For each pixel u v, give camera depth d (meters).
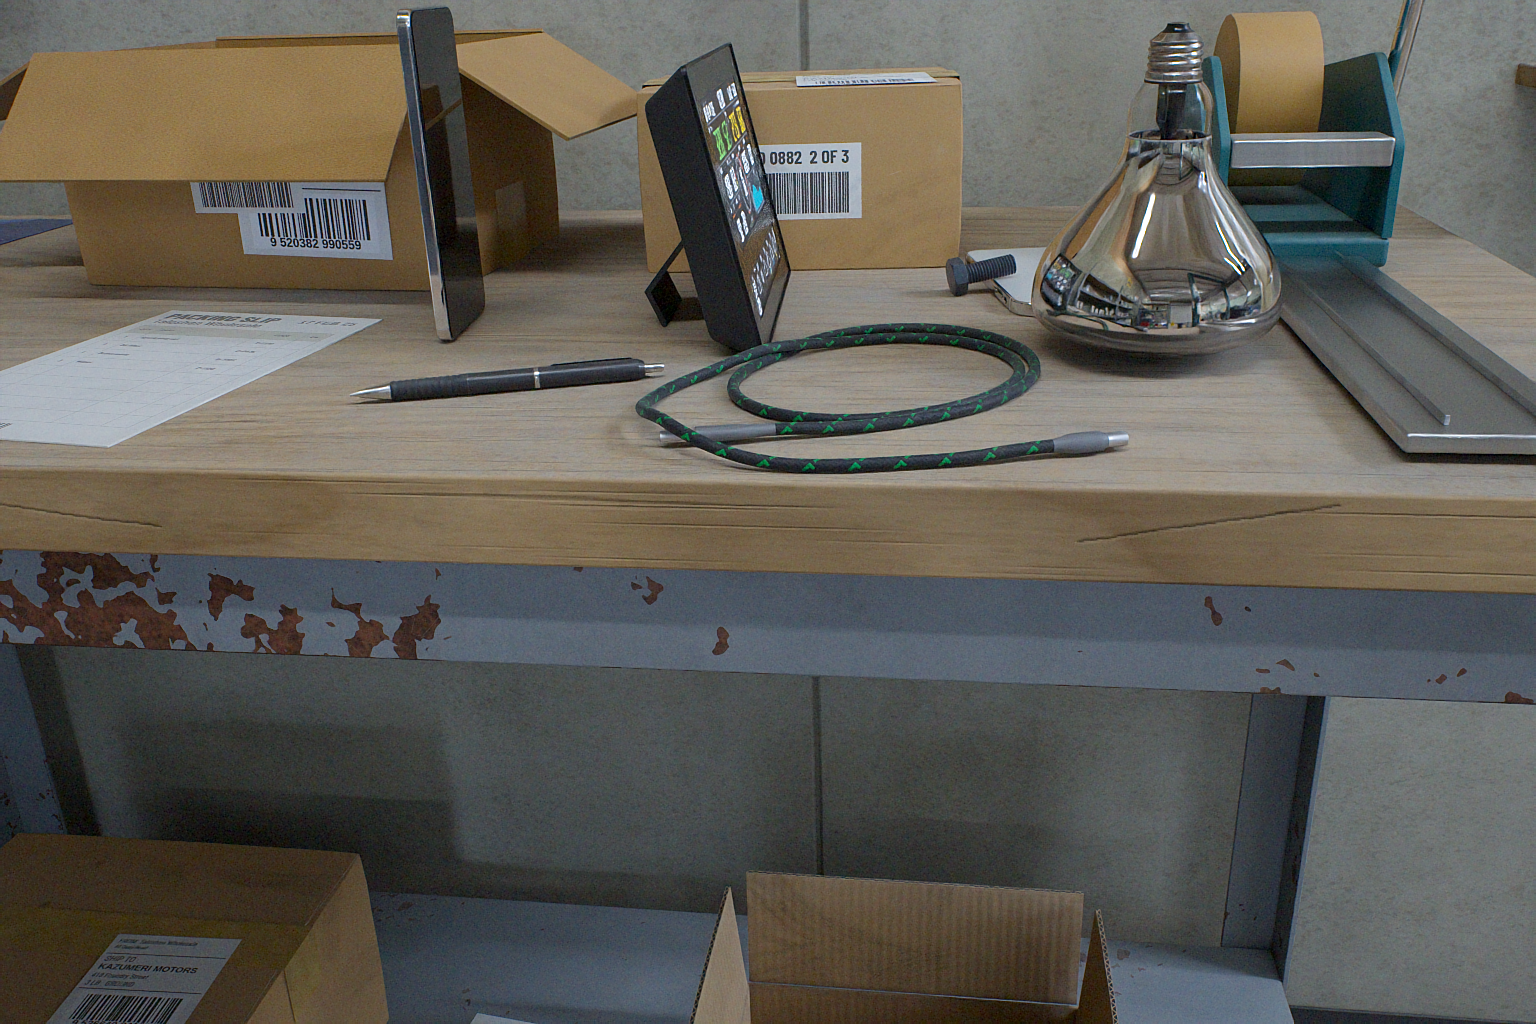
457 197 0.698
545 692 1.298
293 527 0.522
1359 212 0.798
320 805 1.390
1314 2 0.974
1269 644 0.496
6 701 1.316
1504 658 0.485
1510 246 1.021
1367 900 1.262
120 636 0.566
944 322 0.696
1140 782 1.246
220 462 0.526
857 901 1.030
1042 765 1.253
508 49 0.831
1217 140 0.759
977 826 1.290
